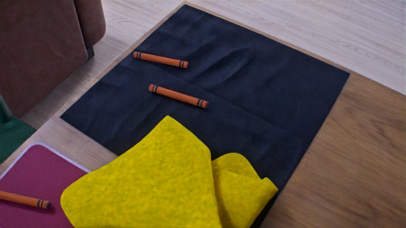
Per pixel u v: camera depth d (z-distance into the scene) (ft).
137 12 6.071
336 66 1.852
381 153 1.545
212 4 6.172
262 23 5.874
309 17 5.969
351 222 1.366
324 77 1.804
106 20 5.965
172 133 1.549
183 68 1.843
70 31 4.594
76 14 4.568
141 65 1.858
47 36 4.318
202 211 1.319
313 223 1.369
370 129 1.621
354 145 1.572
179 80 1.798
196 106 1.702
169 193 1.389
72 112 1.690
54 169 1.505
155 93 1.750
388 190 1.440
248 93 1.747
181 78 1.806
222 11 6.058
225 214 1.353
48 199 1.424
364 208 1.398
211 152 1.559
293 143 1.580
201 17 2.078
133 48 1.939
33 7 3.943
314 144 1.579
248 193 1.372
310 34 5.720
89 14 4.792
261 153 1.554
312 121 1.648
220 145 1.579
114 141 1.593
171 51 1.918
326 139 1.593
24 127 2.827
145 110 1.693
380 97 1.730
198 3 6.191
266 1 6.218
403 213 1.377
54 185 1.461
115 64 1.872
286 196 1.439
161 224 1.320
